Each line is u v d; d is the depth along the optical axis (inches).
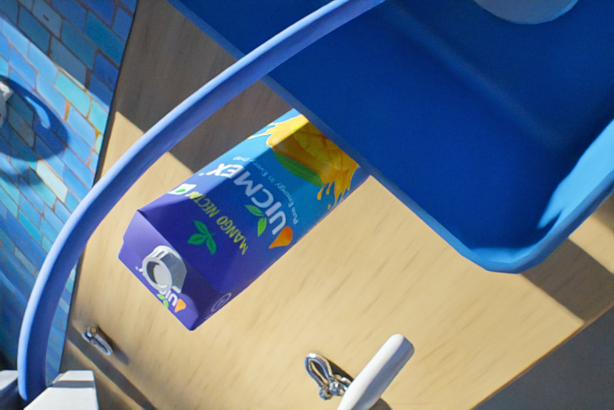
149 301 25.10
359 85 12.05
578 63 11.71
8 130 25.32
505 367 16.53
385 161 11.26
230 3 12.17
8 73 23.33
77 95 21.33
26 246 29.43
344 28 12.80
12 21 21.62
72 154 23.22
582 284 14.09
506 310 15.66
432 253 16.15
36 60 21.82
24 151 25.29
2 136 25.87
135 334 27.17
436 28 13.06
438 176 11.48
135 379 29.46
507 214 11.46
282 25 12.28
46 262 4.91
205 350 24.46
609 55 11.28
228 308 22.22
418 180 11.28
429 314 17.17
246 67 5.62
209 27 11.70
